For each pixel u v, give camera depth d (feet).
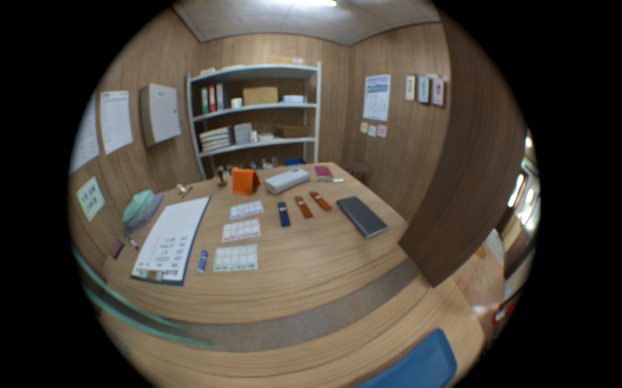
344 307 0.506
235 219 1.024
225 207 1.150
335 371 0.244
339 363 0.278
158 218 0.914
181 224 0.896
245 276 0.644
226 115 3.986
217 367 0.190
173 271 0.538
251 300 0.536
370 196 1.343
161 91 0.990
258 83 3.664
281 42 2.731
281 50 2.989
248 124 3.735
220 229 0.922
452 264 0.375
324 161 6.593
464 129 0.242
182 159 2.671
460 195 0.349
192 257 0.679
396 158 3.601
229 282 0.597
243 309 0.487
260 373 0.225
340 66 3.898
